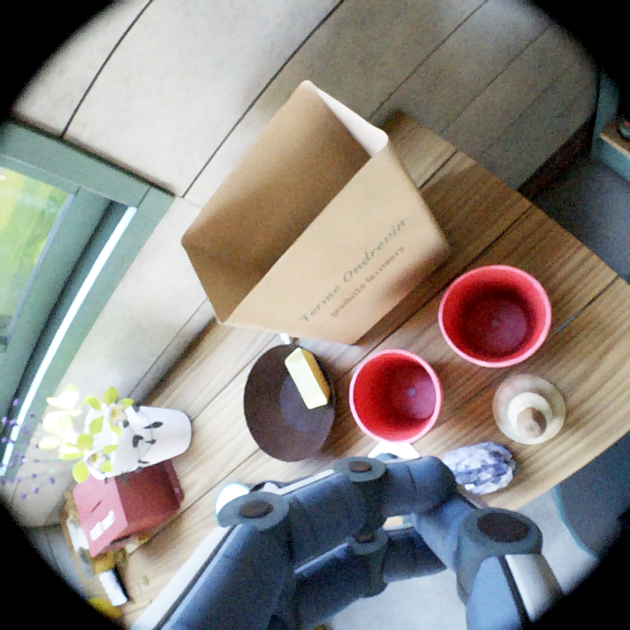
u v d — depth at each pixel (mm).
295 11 345
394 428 396
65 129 318
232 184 332
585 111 886
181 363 724
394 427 399
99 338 562
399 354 378
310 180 383
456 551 64
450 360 428
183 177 435
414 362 413
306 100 304
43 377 533
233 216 363
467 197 450
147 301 564
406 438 354
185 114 375
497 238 425
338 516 66
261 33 347
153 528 681
